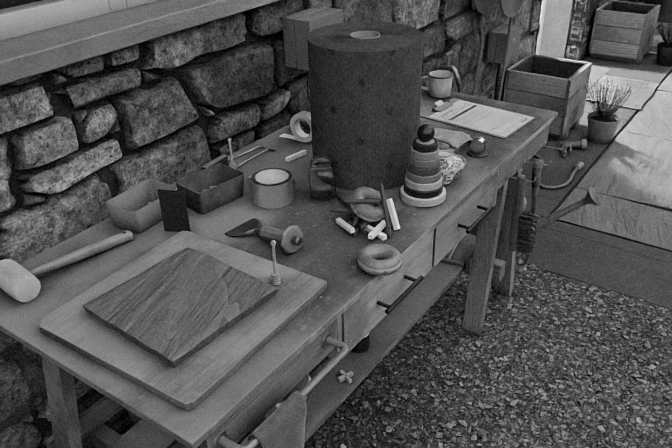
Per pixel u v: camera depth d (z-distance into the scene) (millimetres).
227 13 2014
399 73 1733
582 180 3656
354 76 1721
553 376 2360
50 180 1712
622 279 2850
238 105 2299
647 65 5347
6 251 1680
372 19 2749
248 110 2288
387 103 1763
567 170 3760
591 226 3238
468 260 2464
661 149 3974
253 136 2343
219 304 1385
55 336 1348
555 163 3842
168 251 1605
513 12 3424
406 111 1812
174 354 1256
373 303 1570
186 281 1460
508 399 2262
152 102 1916
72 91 1698
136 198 1804
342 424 2195
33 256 1740
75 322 1379
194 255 1551
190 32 1965
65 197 1777
